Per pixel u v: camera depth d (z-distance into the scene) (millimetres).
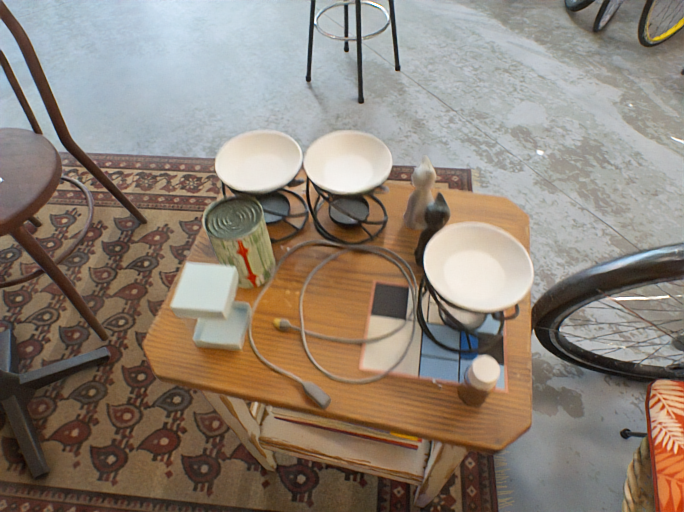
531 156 1761
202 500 1109
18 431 1155
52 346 1367
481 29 2308
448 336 595
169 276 1497
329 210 715
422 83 2064
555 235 1536
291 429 938
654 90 1966
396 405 547
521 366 568
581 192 1643
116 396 1269
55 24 2519
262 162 663
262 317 624
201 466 1154
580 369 1264
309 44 1968
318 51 2252
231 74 2167
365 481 1118
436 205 588
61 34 2453
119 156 1852
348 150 666
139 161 1830
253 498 1107
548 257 1486
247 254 591
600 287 812
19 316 1432
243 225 581
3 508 1116
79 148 1274
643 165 1709
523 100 1963
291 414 881
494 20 2353
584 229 1546
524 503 1081
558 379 1251
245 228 578
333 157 662
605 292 844
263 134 671
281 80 2122
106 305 1443
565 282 881
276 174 647
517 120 1888
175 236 1595
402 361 578
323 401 540
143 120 1991
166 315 632
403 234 697
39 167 1142
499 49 2197
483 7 2435
